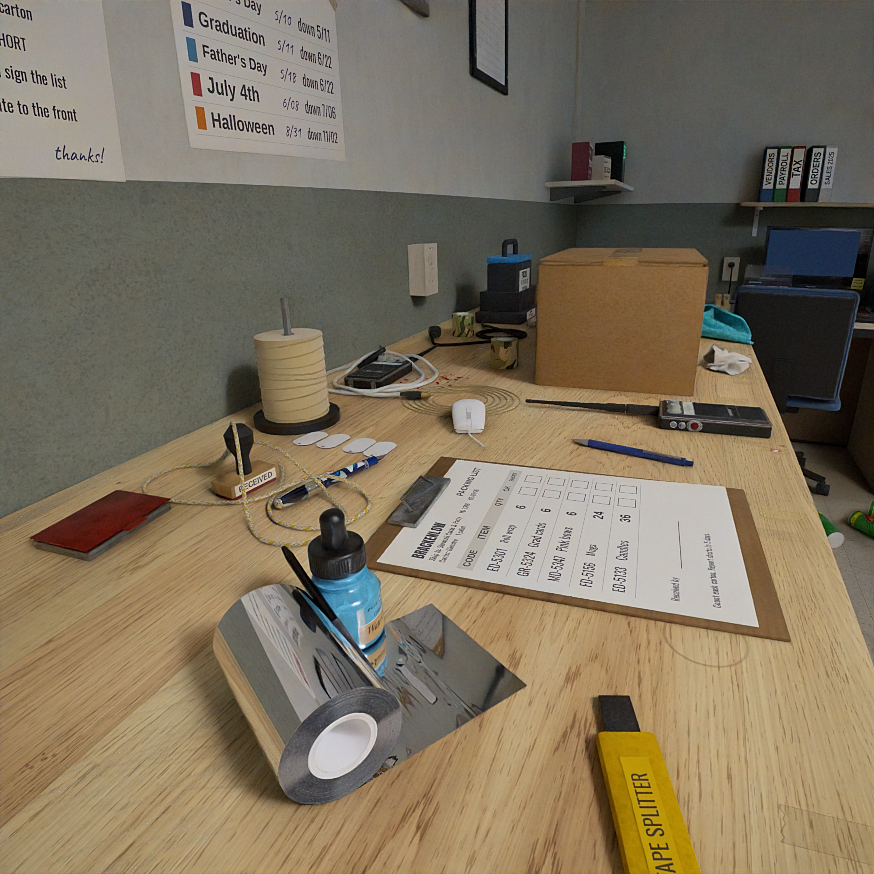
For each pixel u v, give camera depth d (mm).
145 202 666
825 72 2425
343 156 1025
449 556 464
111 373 656
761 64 2513
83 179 590
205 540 504
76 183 585
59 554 485
